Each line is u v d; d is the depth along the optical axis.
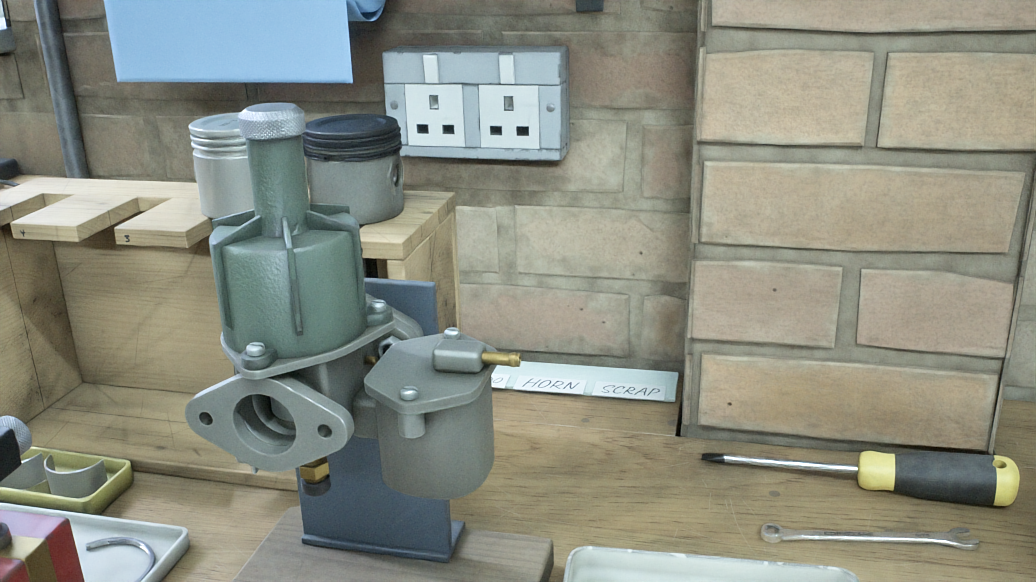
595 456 0.726
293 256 0.414
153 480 0.710
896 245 0.662
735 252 0.694
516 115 0.763
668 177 0.793
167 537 0.634
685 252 0.814
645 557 0.582
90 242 0.780
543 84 0.749
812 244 0.676
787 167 0.660
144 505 0.680
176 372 0.808
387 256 0.604
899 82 0.623
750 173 0.667
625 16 0.756
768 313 0.701
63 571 0.491
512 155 0.776
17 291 0.752
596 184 0.810
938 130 0.628
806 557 0.605
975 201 0.639
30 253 0.764
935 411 0.698
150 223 0.651
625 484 0.689
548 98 0.752
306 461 0.441
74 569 0.500
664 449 0.732
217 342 0.787
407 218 0.644
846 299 0.688
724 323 0.712
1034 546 0.606
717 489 0.680
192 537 0.643
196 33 0.706
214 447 0.730
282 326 0.428
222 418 0.443
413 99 0.778
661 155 0.788
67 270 0.796
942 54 0.611
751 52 0.639
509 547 0.589
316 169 0.627
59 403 0.803
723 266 0.696
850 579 0.556
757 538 0.625
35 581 0.469
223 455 0.718
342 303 0.438
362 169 0.620
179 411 0.785
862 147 0.647
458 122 0.776
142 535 0.638
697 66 0.653
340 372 0.460
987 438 0.701
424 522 0.574
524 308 0.869
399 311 0.524
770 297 0.696
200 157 0.643
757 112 0.651
